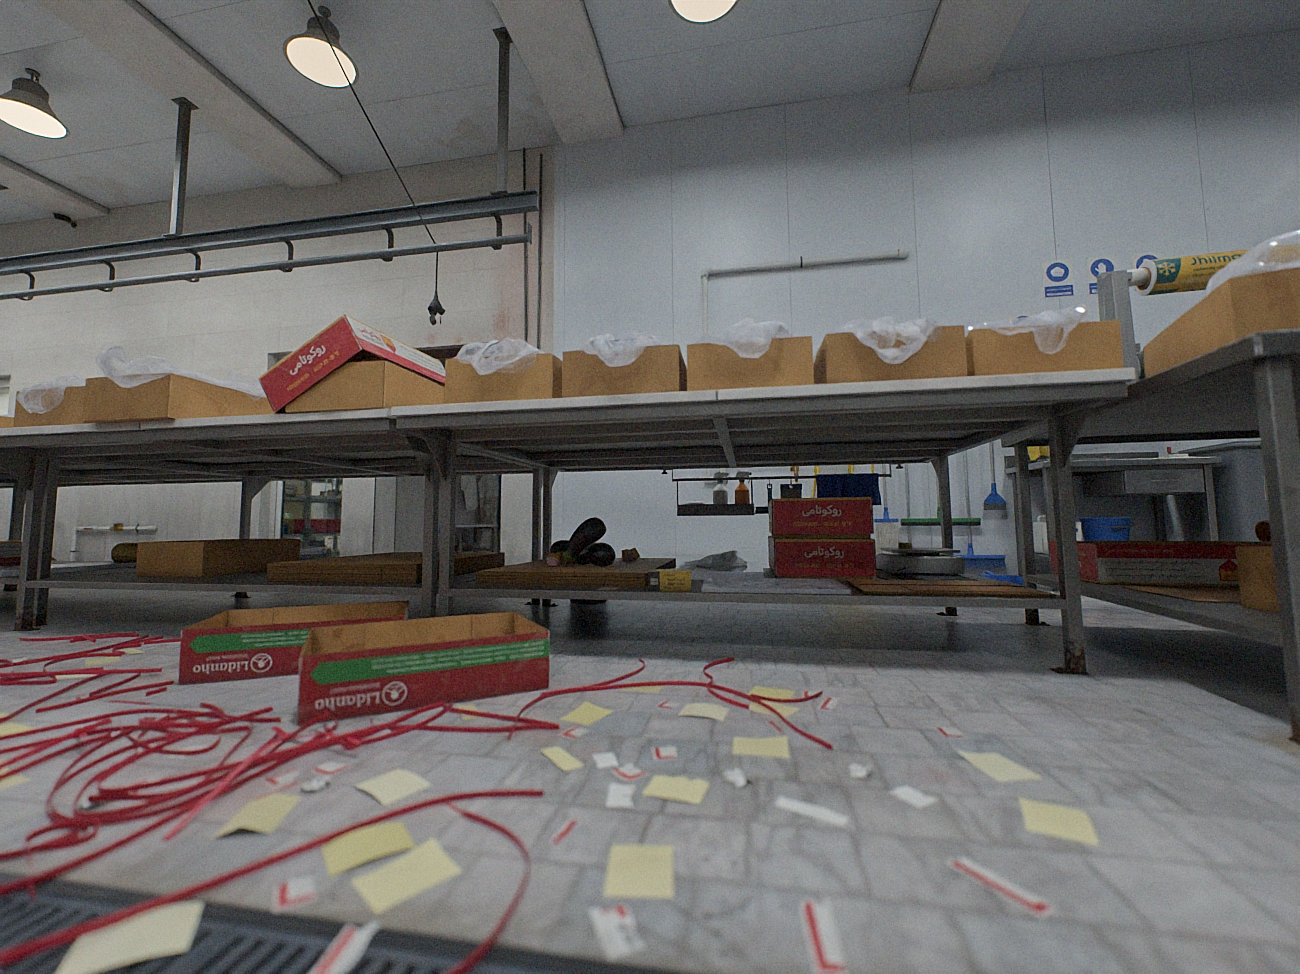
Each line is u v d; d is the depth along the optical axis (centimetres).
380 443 218.3
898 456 278.7
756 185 473.3
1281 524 115.2
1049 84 434.8
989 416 175.4
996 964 57.3
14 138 510.7
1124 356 201.3
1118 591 184.8
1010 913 64.7
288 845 79.4
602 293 491.9
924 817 85.8
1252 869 72.5
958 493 422.4
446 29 401.2
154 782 92.1
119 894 69.1
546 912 65.4
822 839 80.0
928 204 444.7
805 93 463.5
